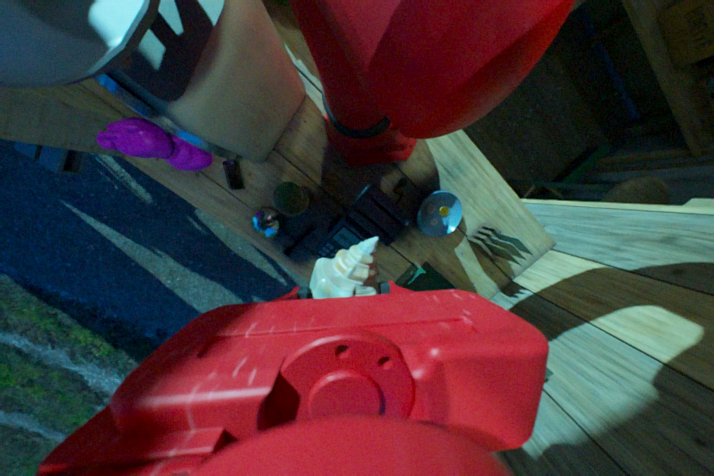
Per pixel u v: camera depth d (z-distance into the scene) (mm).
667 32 735
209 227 1357
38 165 1188
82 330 1609
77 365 1751
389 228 278
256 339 93
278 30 350
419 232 493
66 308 1542
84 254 1393
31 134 288
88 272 1442
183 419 62
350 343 69
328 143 416
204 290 1529
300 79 336
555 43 1069
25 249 1366
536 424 351
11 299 1497
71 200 1262
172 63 198
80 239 1355
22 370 1723
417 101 100
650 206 414
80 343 1657
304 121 400
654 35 746
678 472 236
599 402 312
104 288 1492
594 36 1030
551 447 322
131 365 1762
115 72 207
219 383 66
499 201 472
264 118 315
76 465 56
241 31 203
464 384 66
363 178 443
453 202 457
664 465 245
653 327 315
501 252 432
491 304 105
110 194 1260
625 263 389
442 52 81
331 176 439
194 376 69
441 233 477
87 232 1340
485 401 68
